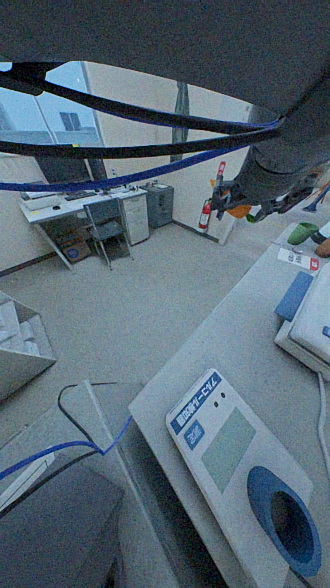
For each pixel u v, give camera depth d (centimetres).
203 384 22.1
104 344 112.8
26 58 6.1
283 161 10.7
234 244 214.9
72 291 150.5
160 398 24.3
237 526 14.1
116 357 106.3
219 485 15.7
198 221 221.4
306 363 26.8
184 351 29.5
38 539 11.4
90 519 14.1
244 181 16.2
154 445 20.6
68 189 7.5
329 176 412.3
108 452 21.4
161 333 119.1
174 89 149.8
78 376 98.0
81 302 140.7
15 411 85.6
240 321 34.3
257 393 24.8
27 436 22.5
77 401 25.5
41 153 6.0
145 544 16.6
